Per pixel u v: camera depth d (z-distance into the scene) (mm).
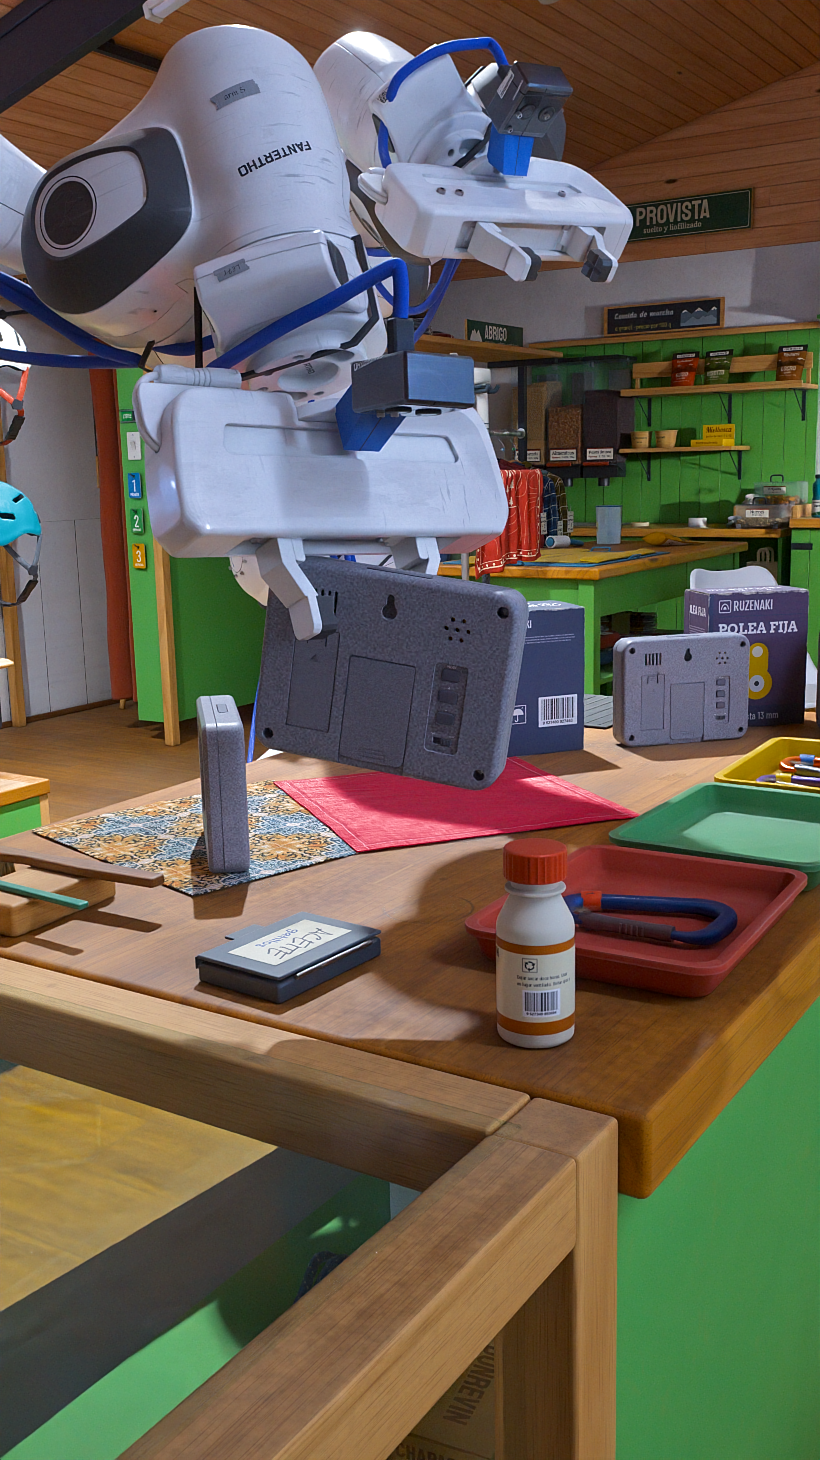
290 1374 398
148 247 674
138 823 1015
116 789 5107
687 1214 672
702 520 6698
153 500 624
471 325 5190
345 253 654
